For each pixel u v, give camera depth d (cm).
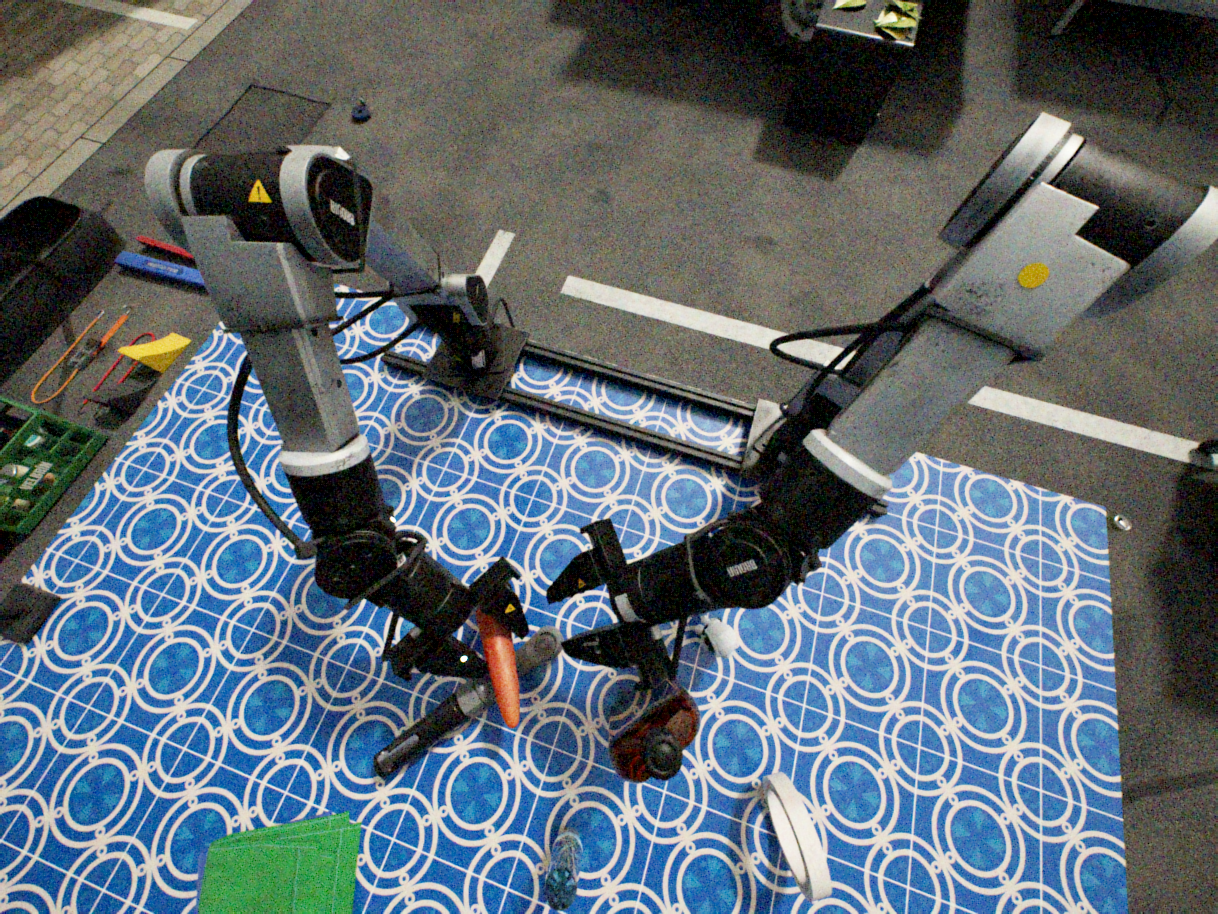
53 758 50.7
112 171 209.1
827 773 50.4
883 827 48.7
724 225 198.8
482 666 47.8
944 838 48.4
